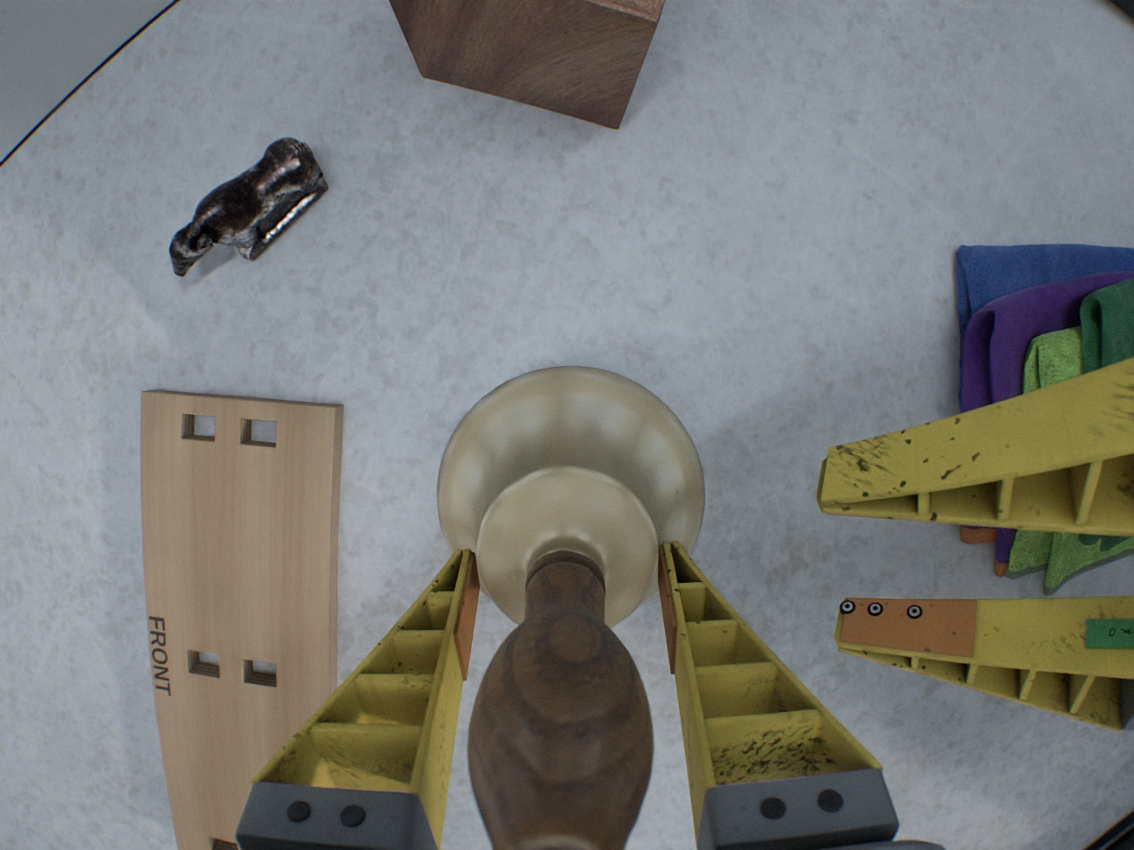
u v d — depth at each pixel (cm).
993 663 14.5
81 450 27.6
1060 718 30.9
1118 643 13.3
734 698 14.5
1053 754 31.2
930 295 27.9
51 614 28.5
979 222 27.5
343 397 27.7
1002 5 26.2
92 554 28.2
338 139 26.4
